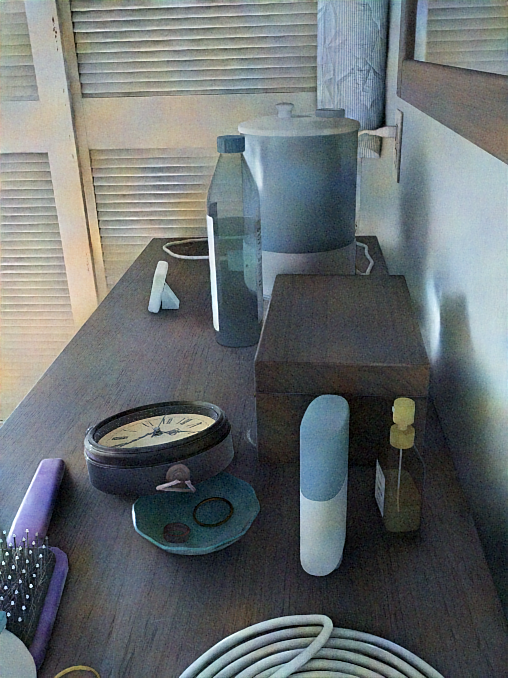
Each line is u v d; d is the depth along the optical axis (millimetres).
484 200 573
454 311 690
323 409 454
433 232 808
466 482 635
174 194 1994
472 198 615
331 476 433
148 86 1866
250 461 618
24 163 1952
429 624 440
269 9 1763
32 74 1835
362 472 597
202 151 1930
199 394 740
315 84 1826
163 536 512
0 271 2086
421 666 405
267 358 576
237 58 1830
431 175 823
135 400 732
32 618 434
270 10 1761
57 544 522
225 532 520
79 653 427
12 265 2089
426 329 855
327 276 773
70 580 486
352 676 399
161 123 1898
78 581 485
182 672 412
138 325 930
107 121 1907
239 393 739
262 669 408
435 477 587
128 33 1819
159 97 1869
